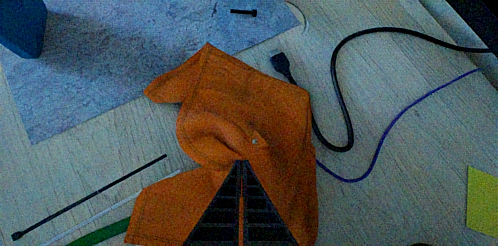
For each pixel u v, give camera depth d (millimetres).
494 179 289
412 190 273
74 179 232
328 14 338
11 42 224
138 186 238
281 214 222
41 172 231
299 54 310
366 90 307
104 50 276
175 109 267
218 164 208
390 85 314
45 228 217
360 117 293
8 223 214
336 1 347
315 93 296
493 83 398
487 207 277
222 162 207
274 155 221
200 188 234
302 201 237
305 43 317
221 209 145
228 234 133
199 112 226
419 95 315
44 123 244
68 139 243
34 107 247
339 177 263
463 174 287
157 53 284
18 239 211
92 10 290
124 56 277
